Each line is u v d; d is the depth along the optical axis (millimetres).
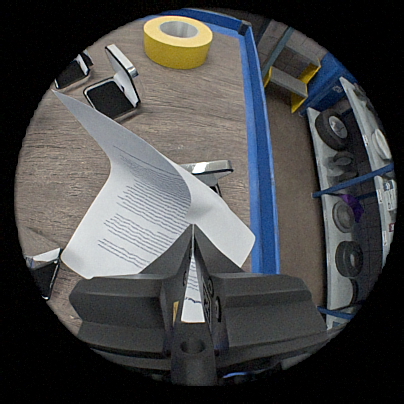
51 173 205
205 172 174
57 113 227
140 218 216
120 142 130
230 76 338
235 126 302
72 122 230
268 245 240
